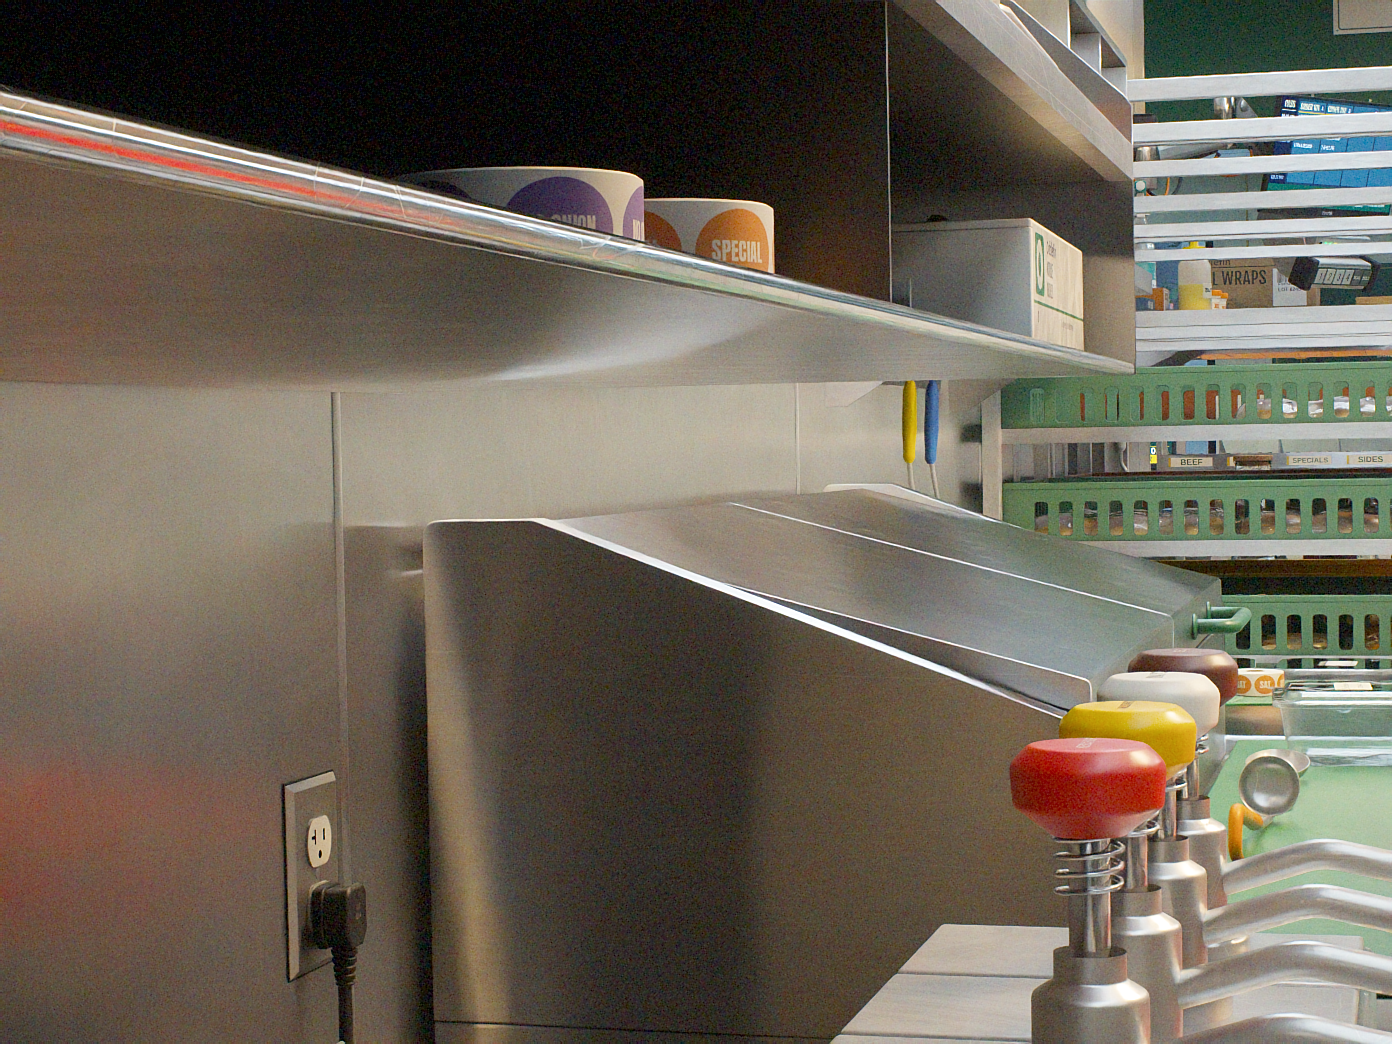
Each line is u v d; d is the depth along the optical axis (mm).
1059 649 1724
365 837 1630
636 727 1643
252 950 1469
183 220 400
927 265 1289
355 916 1535
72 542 1276
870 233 888
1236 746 2674
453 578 1672
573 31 914
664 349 982
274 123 946
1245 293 6642
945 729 1590
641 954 1648
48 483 1253
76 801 1276
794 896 1620
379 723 1654
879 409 3223
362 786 1626
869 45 886
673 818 1639
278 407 1511
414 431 1717
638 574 1639
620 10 899
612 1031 1655
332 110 939
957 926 1128
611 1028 1656
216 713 1428
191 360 1001
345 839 1595
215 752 1426
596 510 2100
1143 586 2379
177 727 1383
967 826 1589
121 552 1324
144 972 1343
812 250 894
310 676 1551
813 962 1618
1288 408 3745
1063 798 722
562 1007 1663
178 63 955
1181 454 6600
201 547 1412
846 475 3031
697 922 1637
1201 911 942
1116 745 737
